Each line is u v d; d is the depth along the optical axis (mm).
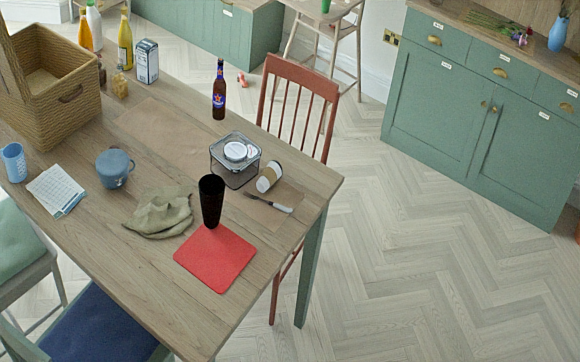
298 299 2232
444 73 3049
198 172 1811
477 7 3125
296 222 1723
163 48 3911
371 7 3629
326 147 2267
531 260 2914
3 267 1636
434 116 3201
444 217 3062
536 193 3028
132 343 1563
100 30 2249
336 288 2537
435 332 2437
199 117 2046
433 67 3071
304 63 4103
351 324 2395
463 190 3285
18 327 1788
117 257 1474
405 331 2415
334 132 3492
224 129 2018
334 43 3255
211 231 1619
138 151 1833
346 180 3152
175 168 1805
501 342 2447
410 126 3323
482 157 3126
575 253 3022
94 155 1772
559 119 2763
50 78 2024
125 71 2195
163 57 3814
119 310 1642
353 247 2759
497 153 3068
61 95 1716
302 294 2202
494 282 2740
